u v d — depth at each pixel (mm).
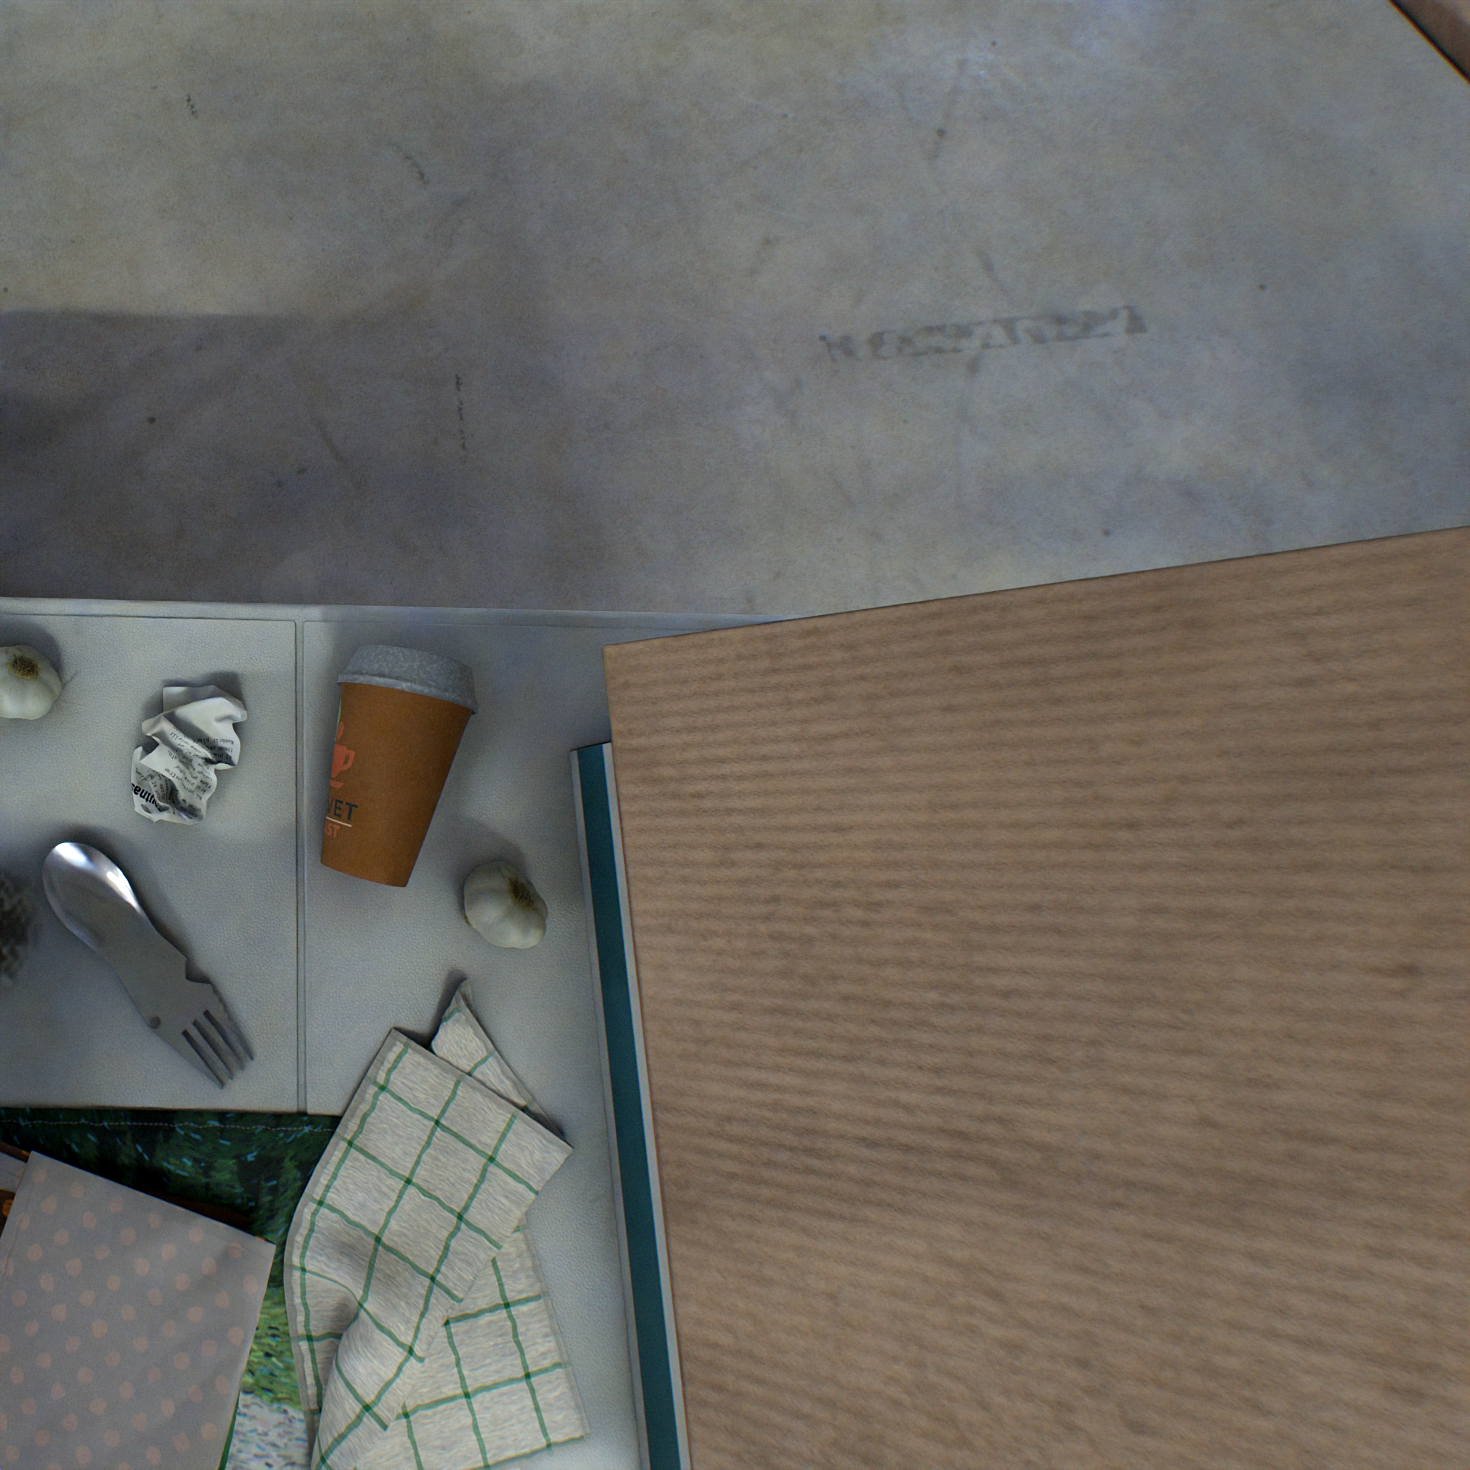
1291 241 1167
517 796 448
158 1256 391
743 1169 166
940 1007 151
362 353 1137
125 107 1211
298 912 439
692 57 1225
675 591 1074
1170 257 1162
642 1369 388
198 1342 381
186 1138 416
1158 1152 133
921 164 1191
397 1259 397
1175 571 141
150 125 1205
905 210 1177
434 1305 391
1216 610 137
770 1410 158
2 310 1150
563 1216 410
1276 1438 123
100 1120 417
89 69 1223
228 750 447
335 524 1091
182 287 1156
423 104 1211
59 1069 423
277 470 1106
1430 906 121
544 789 449
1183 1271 130
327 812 417
